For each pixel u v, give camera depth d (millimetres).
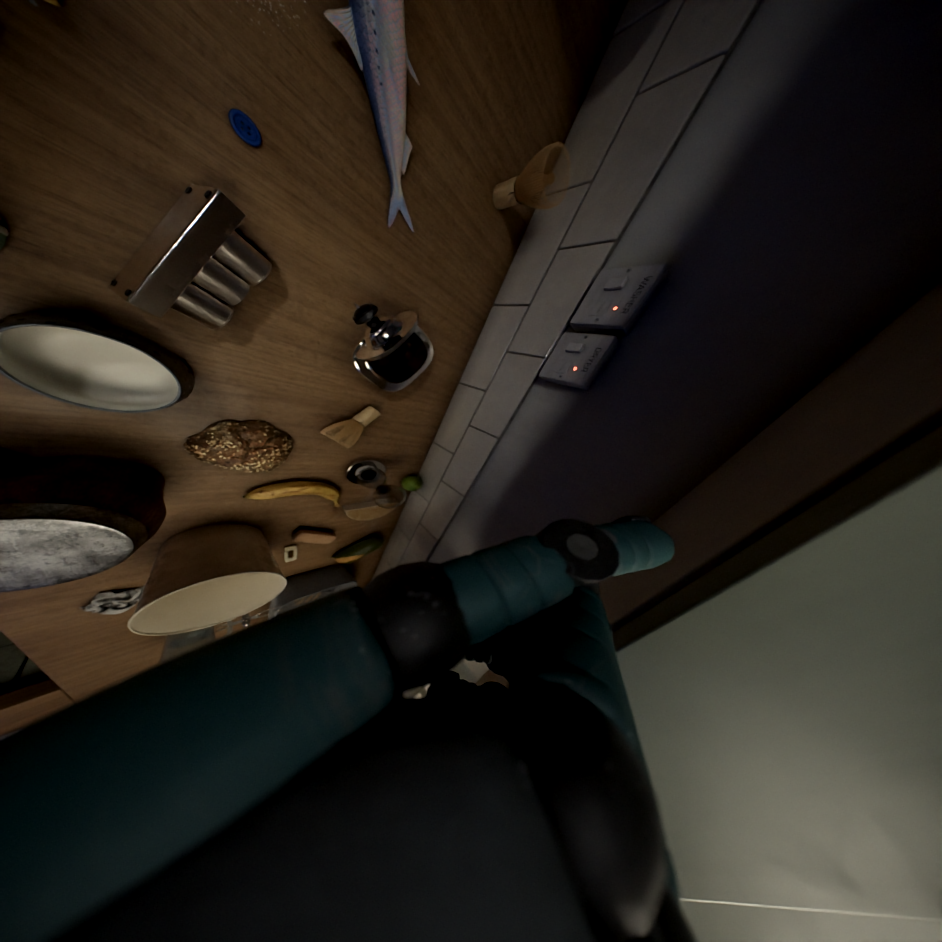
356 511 588
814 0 218
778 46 233
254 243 257
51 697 460
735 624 59
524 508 454
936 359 72
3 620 341
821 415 119
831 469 64
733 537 75
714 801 64
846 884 50
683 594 74
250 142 218
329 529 609
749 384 257
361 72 230
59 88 167
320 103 228
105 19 162
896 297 200
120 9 163
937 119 185
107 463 283
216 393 317
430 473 630
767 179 242
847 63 209
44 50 158
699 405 284
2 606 330
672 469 304
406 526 727
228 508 425
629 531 54
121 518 233
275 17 192
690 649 65
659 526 237
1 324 182
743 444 262
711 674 63
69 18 157
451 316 436
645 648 72
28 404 240
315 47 209
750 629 58
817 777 52
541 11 270
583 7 286
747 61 246
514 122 316
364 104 242
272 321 304
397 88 235
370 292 344
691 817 67
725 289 265
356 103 239
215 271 230
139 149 195
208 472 371
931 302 147
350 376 401
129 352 250
